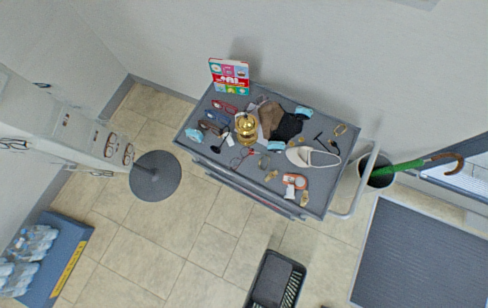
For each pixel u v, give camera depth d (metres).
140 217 1.766
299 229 1.698
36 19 1.270
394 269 1.590
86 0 1.291
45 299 1.505
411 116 1.027
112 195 1.827
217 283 1.605
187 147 0.993
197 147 0.991
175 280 1.620
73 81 1.606
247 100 1.054
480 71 0.716
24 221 1.668
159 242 1.704
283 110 1.019
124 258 1.677
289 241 1.675
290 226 1.707
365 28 0.748
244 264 1.637
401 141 1.233
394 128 1.157
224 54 1.202
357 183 1.363
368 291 1.554
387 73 0.872
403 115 1.043
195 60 1.378
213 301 1.572
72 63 1.551
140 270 1.648
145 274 1.639
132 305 1.581
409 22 0.675
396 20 0.685
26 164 1.531
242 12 0.902
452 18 0.619
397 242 1.642
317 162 0.952
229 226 1.723
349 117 1.237
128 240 1.716
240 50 1.117
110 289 1.617
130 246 1.702
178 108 2.052
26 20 1.229
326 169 0.941
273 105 1.005
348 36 0.800
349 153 0.944
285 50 0.990
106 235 1.732
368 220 1.701
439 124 0.999
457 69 0.742
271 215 1.737
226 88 1.033
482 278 1.553
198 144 0.995
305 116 0.964
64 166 1.798
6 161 1.410
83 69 1.639
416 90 0.886
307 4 0.758
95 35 1.624
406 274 1.578
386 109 1.055
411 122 1.063
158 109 2.057
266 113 0.986
